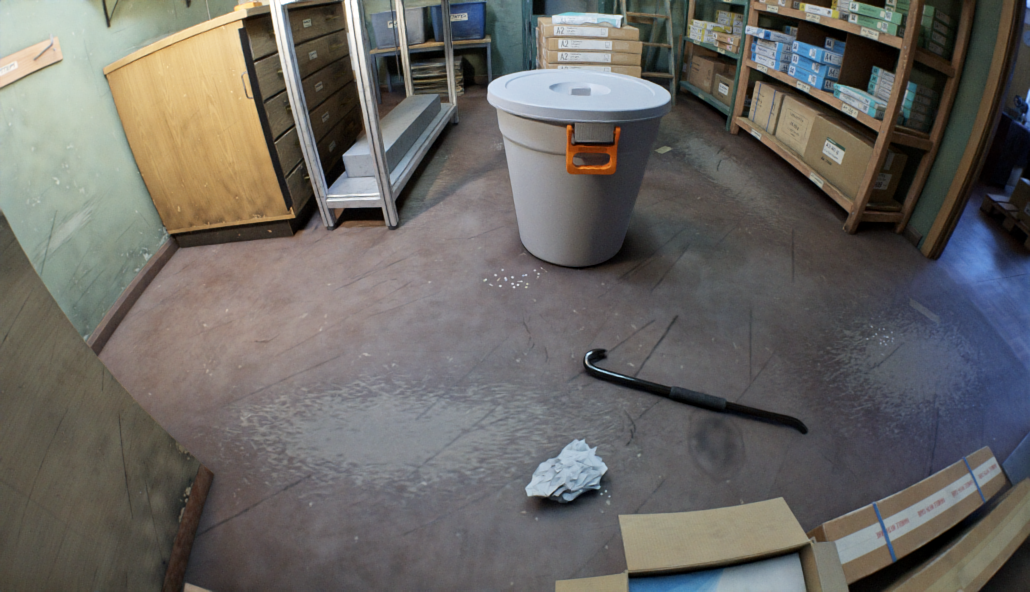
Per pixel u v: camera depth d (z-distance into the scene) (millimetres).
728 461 759
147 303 1215
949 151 1082
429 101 2068
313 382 965
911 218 1384
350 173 1558
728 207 1602
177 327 1115
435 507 723
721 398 856
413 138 1815
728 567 460
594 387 944
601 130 916
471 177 1845
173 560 518
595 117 895
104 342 1030
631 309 1146
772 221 1515
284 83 1291
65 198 856
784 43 1726
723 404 845
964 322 965
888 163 1286
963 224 1558
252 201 1381
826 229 1471
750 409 827
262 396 922
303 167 1501
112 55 964
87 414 417
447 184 1799
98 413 442
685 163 1957
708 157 2032
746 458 757
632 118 909
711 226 1483
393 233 1497
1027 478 374
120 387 507
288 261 1386
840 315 1069
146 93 1037
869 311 1070
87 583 295
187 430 818
